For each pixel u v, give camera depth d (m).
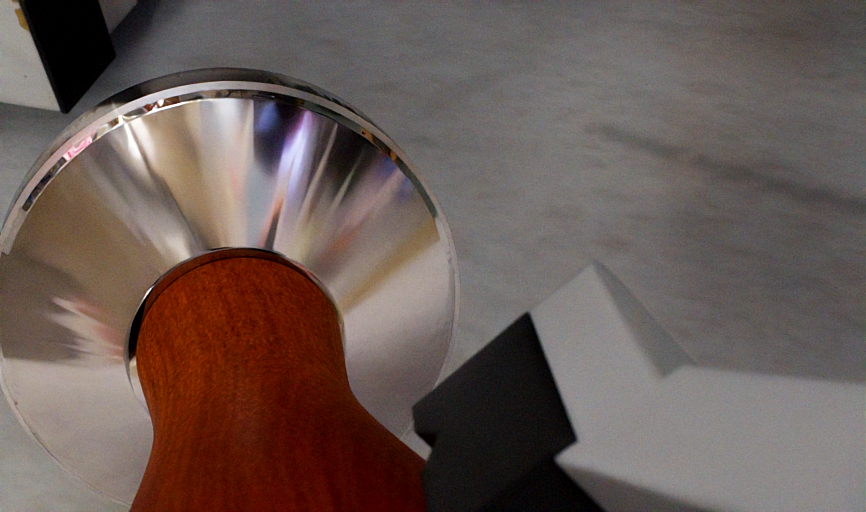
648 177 0.238
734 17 0.270
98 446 0.132
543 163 0.247
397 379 0.134
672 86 0.257
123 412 0.127
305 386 0.091
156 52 0.306
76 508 0.207
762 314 0.208
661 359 0.056
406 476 0.071
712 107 0.249
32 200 0.122
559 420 0.055
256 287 0.114
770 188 0.230
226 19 0.311
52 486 0.212
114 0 0.288
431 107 0.268
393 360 0.131
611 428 0.051
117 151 0.119
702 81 0.256
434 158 0.255
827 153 0.233
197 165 0.119
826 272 0.212
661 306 0.214
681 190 0.234
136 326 0.121
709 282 0.216
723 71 0.257
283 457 0.072
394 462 0.073
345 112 0.123
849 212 0.221
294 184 0.120
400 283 0.128
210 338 0.106
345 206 0.123
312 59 0.290
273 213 0.120
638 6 0.280
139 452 0.131
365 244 0.124
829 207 0.223
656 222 0.229
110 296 0.121
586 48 0.272
